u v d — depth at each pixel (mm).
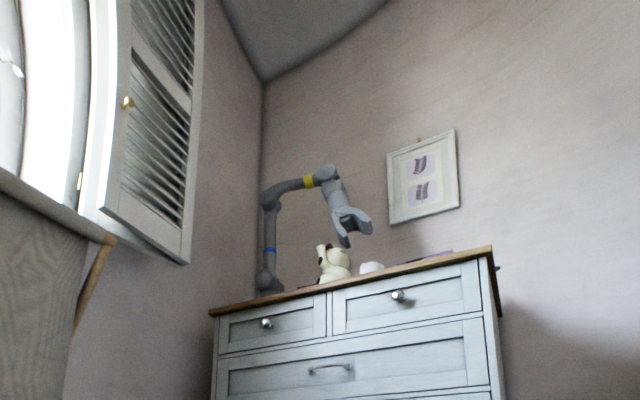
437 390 1109
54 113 1252
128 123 1167
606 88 1537
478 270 1141
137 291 1390
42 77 1310
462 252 1136
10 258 565
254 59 2216
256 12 2053
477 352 1082
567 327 1404
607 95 1530
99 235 650
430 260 1172
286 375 1341
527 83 1656
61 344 614
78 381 1170
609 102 1521
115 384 1275
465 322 1112
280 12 2051
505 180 1604
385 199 1825
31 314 579
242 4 2033
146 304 1418
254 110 2214
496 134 1661
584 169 1495
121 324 1319
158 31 1323
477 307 1106
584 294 1404
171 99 1346
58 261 620
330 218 1937
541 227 1509
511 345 1471
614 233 1410
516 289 1502
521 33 1715
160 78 1299
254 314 1444
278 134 2201
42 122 1275
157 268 1481
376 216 1828
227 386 1433
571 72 1598
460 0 1866
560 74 1612
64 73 1257
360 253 1825
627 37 1556
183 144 1391
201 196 1744
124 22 1208
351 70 2062
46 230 610
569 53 1619
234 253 1915
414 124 1838
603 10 1611
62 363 614
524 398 1417
